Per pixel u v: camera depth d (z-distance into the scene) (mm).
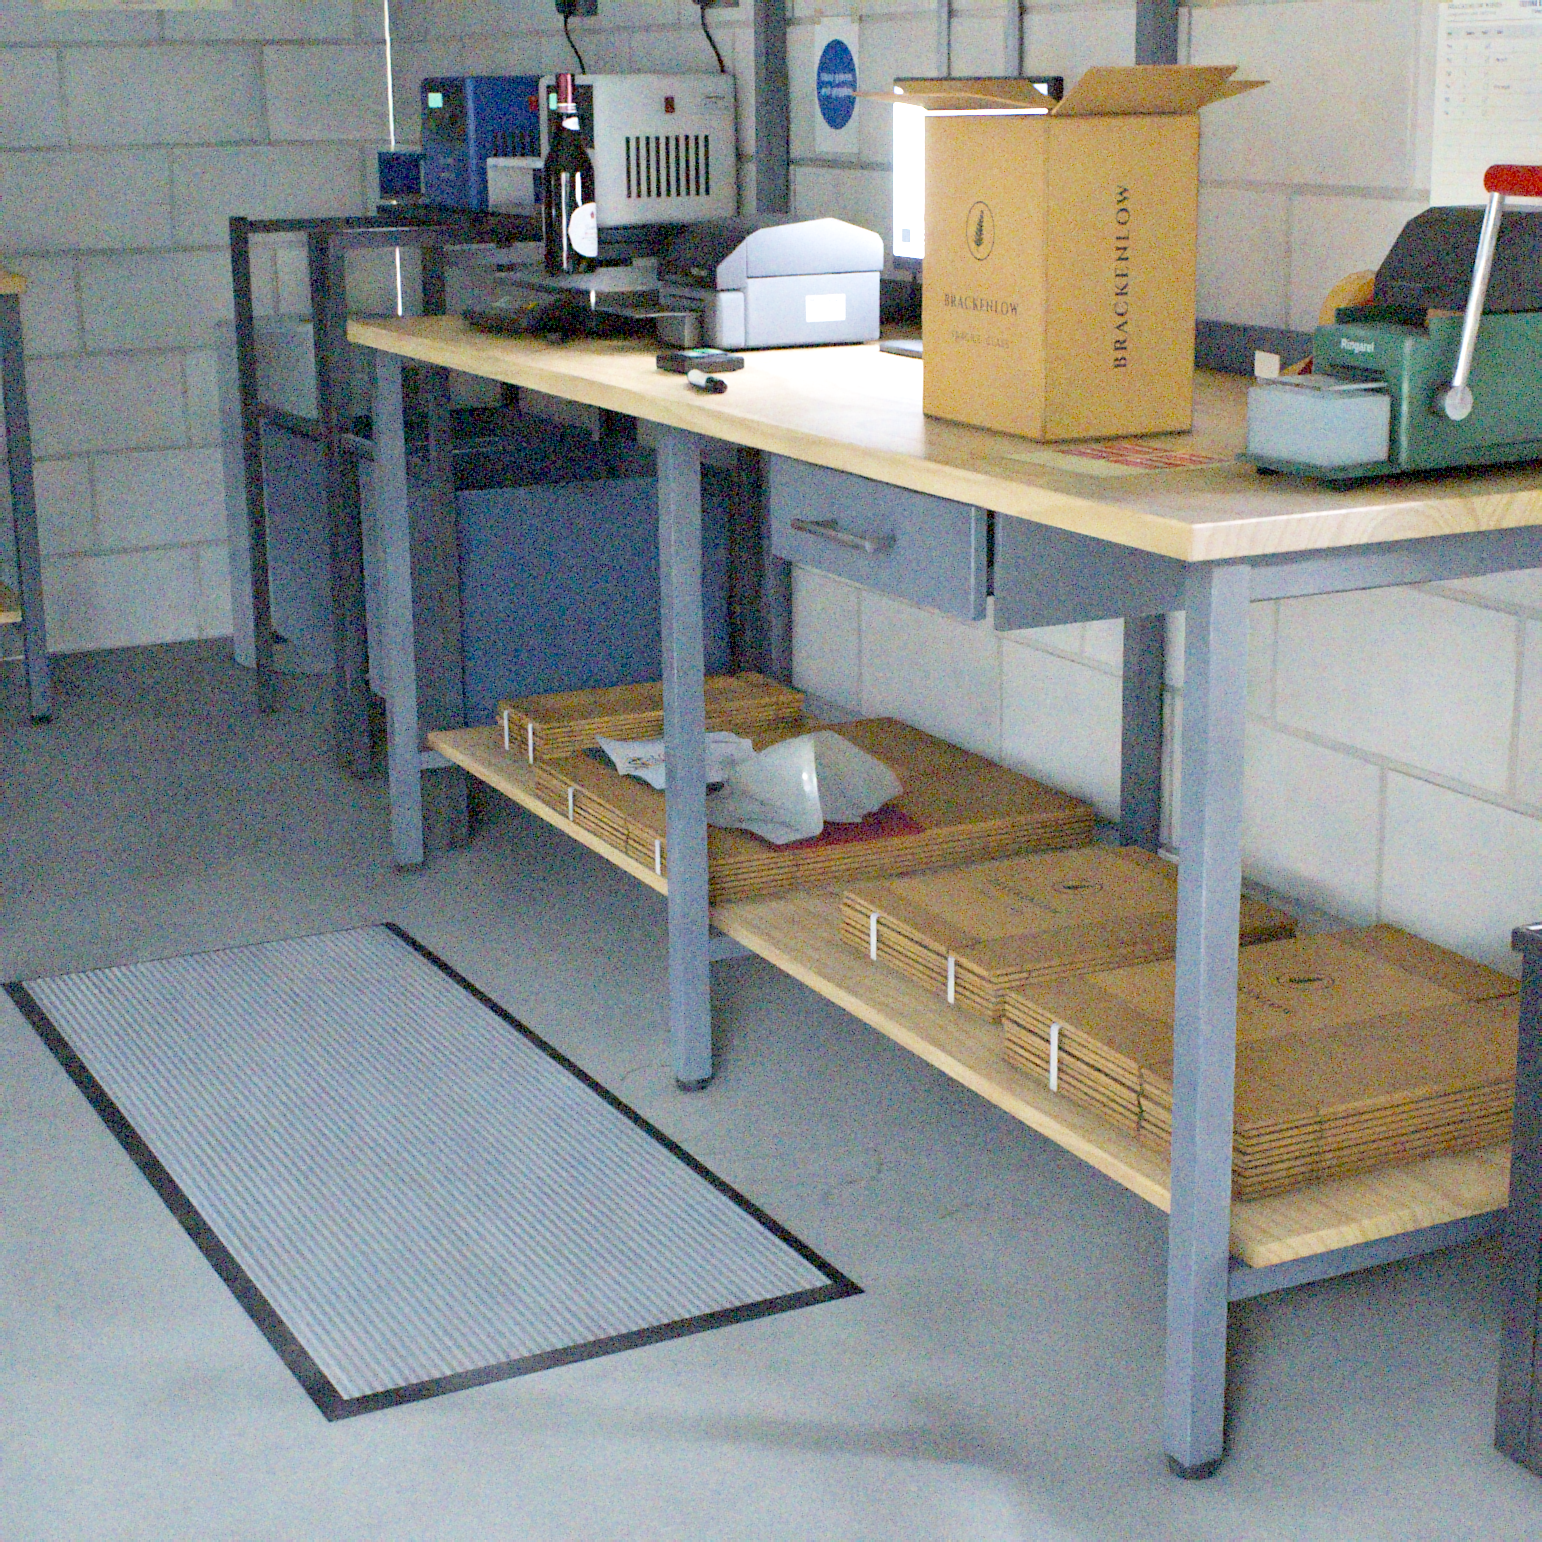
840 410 3052
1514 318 2468
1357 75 3177
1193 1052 2408
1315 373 2544
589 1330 2810
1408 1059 2719
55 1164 3276
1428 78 3066
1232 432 2827
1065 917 3238
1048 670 3959
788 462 2949
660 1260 2973
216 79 6073
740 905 3516
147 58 5996
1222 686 2324
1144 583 2696
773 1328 2825
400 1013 3768
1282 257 3346
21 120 5906
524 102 5038
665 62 4892
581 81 4500
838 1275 2939
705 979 3455
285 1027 3718
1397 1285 2906
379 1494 2504
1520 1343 2500
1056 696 3948
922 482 2663
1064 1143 2768
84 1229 3089
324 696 5734
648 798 3827
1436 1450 2559
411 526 4674
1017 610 2636
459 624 4510
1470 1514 2445
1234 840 2366
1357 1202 2574
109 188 6021
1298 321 3332
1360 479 2496
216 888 4384
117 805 4893
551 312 3910
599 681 4685
